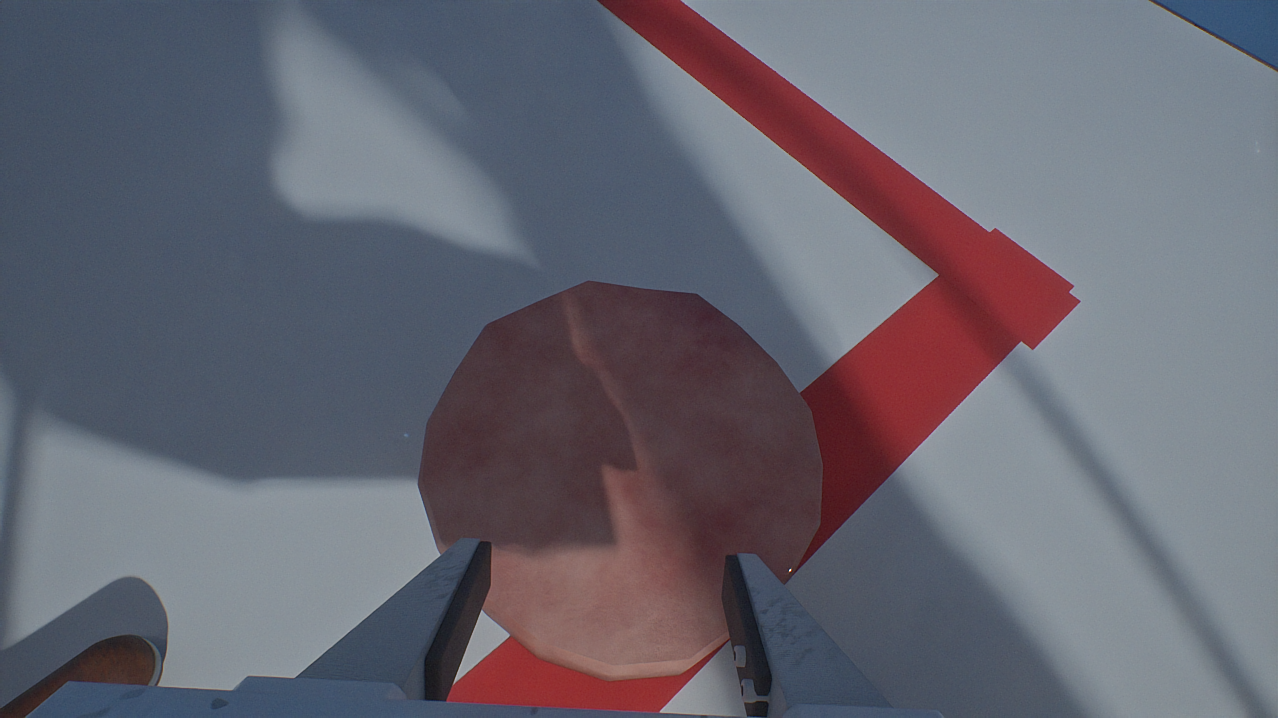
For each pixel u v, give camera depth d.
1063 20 0.320
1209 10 0.328
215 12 0.245
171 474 0.154
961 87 0.278
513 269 0.198
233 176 0.204
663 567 0.139
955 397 0.193
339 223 0.200
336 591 0.145
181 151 0.207
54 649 0.133
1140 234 0.242
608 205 0.217
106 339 0.170
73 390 0.162
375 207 0.205
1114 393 0.201
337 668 0.074
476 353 0.161
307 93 0.228
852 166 0.242
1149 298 0.225
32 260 0.180
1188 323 0.221
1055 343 0.209
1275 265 0.242
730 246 0.214
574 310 0.172
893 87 0.272
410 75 0.240
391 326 0.183
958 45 0.296
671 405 0.160
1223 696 0.156
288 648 0.138
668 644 0.131
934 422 0.187
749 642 0.087
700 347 0.170
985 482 0.179
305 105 0.225
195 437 0.159
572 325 0.169
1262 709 0.156
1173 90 0.298
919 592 0.161
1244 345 0.218
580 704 0.139
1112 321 0.217
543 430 0.153
